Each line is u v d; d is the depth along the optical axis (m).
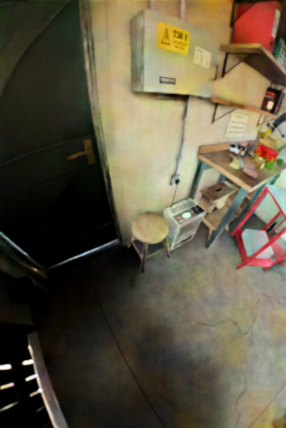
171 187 1.191
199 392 0.564
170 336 0.871
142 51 0.353
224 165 0.939
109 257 1.343
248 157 1.108
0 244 0.676
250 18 0.304
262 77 0.757
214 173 1.402
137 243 1.461
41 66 0.348
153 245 1.446
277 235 0.781
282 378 0.493
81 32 0.318
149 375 0.673
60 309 0.968
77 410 0.452
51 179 0.721
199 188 1.447
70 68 0.411
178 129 0.816
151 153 0.851
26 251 0.937
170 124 0.764
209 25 0.384
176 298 1.080
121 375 0.668
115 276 1.212
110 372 0.678
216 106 0.800
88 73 0.434
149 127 0.718
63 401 0.480
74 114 0.563
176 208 1.164
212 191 1.292
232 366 0.662
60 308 0.974
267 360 0.631
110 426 0.397
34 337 0.768
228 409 0.438
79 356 0.735
